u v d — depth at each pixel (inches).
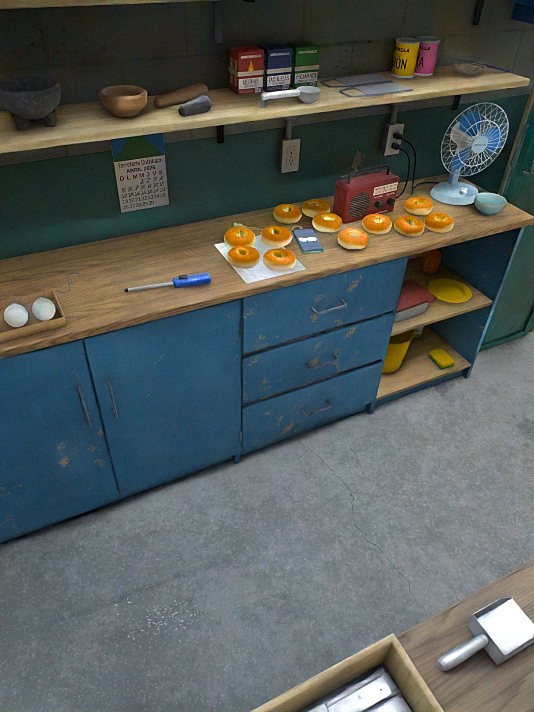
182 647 66.81
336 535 79.03
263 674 64.80
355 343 82.22
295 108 64.05
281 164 78.71
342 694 33.32
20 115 54.49
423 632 38.29
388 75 76.65
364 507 82.76
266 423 84.22
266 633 68.37
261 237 74.10
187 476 86.10
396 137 83.00
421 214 82.02
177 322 64.52
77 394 64.28
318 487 85.27
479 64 83.28
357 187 76.46
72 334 58.84
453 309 91.58
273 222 79.30
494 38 83.36
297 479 86.31
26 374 59.49
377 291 77.36
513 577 41.58
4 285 65.02
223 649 66.78
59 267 68.39
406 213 82.83
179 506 81.92
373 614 70.57
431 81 74.91
